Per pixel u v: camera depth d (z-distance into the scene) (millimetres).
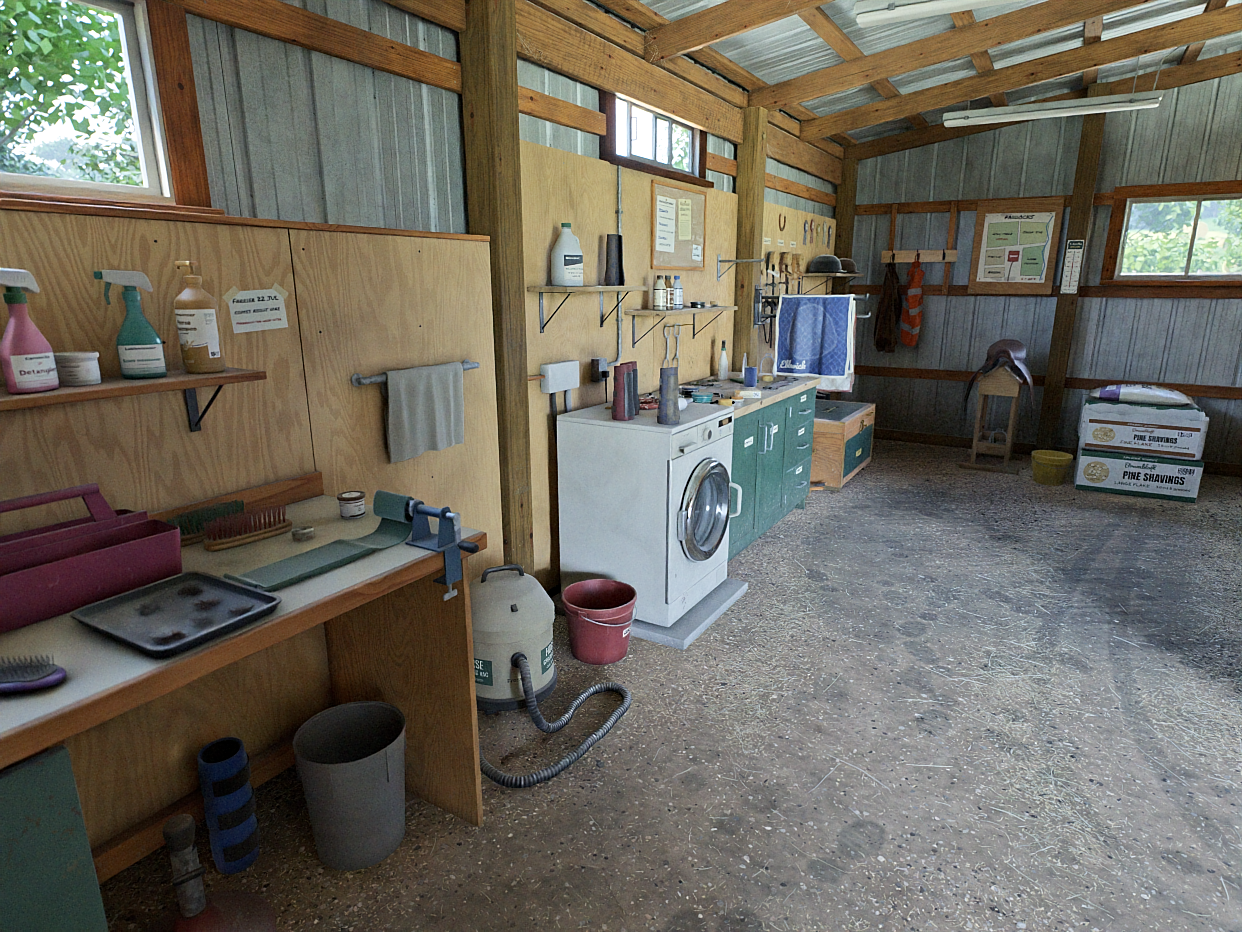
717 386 4122
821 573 3692
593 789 2124
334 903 1735
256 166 1977
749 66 4219
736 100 4414
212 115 1865
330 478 2101
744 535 3753
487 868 1837
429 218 2549
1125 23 4286
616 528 3005
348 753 1987
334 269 2023
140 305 1529
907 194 6275
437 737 1978
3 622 1249
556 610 3224
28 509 1485
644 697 2591
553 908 1720
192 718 1840
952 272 6242
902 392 6652
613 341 3539
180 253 1671
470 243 2459
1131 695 2605
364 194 2287
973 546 4069
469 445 2584
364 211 2297
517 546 2898
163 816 1775
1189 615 3229
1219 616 3216
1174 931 1660
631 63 3326
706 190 4185
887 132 6252
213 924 1576
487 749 2304
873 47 4158
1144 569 3745
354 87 2208
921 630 3091
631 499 2934
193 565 1556
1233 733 2387
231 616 1311
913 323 6295
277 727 2057
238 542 1664
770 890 1771
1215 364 5450
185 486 1750
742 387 4085
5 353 1308
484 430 2642
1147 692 2624
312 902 1737
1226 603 3350
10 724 999
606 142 3302
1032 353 6061
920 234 6289
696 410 3159
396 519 1713
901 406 6683
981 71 4727
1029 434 6191
